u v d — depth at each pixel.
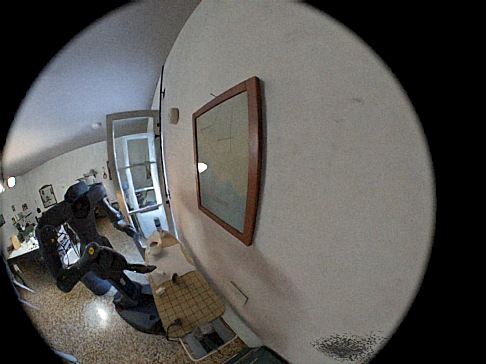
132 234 0.835
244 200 0.272
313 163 0.134
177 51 0.336
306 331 0.151
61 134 0.757
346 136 0.079
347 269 0.099
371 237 0.068
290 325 0.204
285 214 0.200
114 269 0.336
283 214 0.203
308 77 0.078
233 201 0.308
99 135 1.905
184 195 0.702
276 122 0.161
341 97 0.058
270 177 0.209
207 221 0.507
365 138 0.056
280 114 0.148
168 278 0.650
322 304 0.131
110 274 0.493
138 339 0.555
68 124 0.690
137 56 0.354
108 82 0.499
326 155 0.113
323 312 0.124
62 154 1.567
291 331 0.198
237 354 0.454
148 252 0.856
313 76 0.071
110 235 2.235
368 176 0.067
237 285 0.429
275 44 0.071
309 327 0.146
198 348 0.276
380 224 0.056
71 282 0.192
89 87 0.387
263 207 0.242
